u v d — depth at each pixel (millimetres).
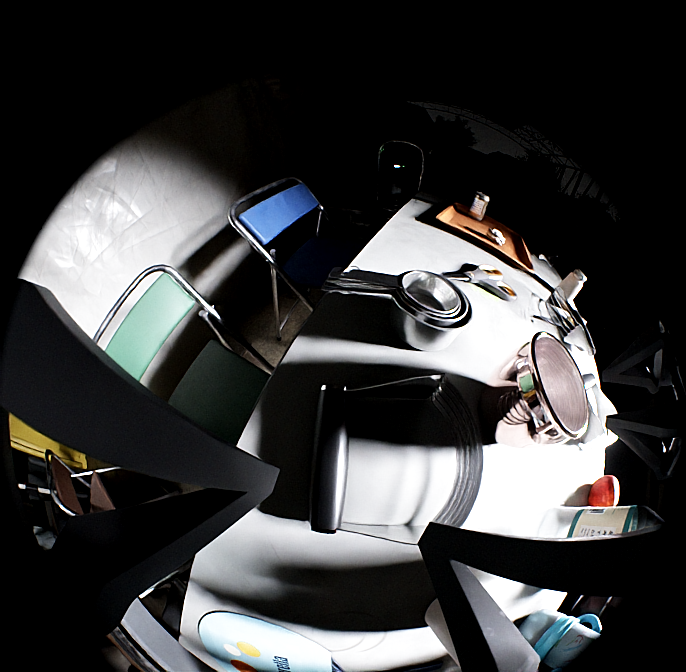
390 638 106
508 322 208
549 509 129
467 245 275
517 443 118
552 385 121
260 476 51
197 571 136
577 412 85
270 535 152
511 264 262
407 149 2265
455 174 3754
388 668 84
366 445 173
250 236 405
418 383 146
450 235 287
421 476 161
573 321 191
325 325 214
